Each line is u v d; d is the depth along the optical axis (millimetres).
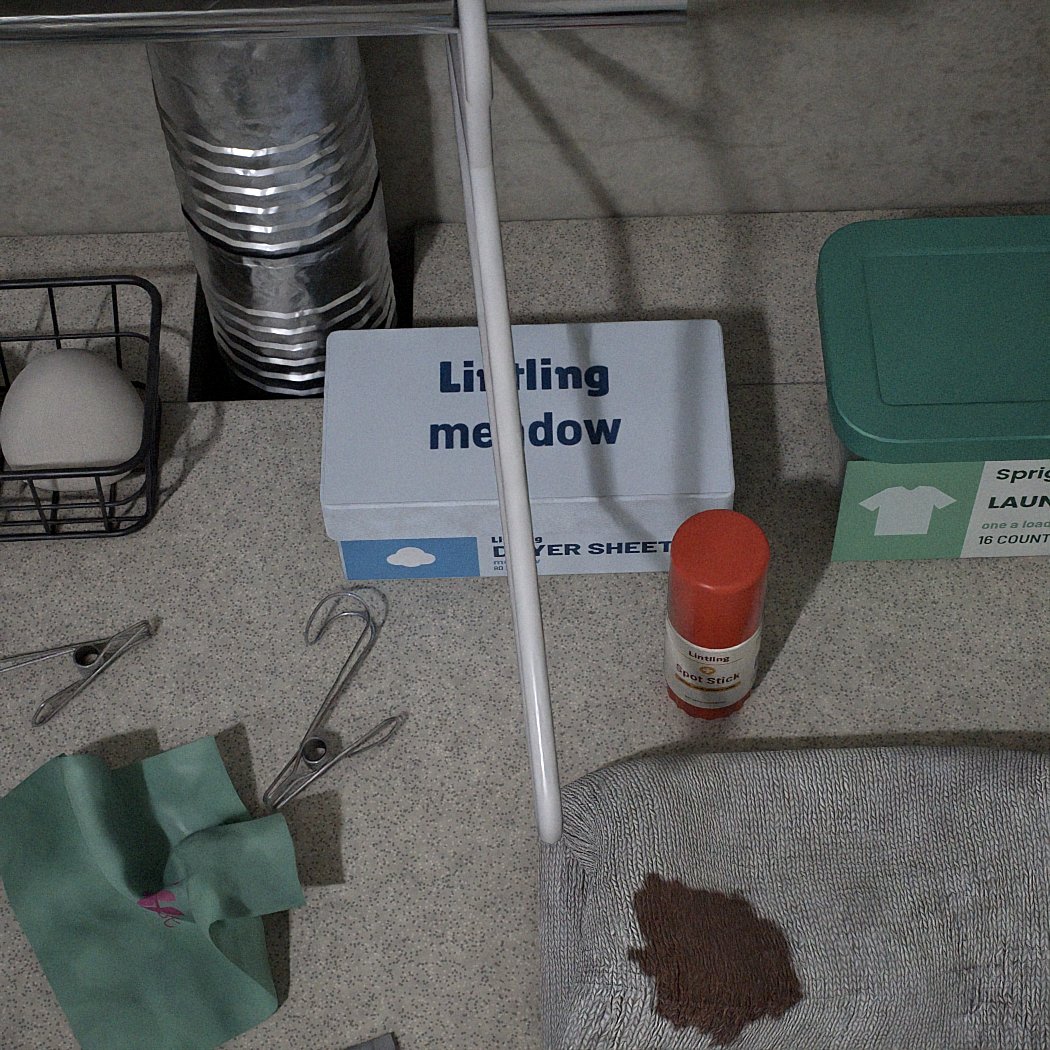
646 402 992
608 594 1020
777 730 979
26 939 935
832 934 870
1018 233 995
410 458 978
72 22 698
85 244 1142
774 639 1004
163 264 1134
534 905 937
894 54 1049
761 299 1111
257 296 1031
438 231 1141
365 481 972
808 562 1026
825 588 1018
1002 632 1003
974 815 888
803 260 1124
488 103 705
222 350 1113
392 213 1140
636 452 977
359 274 1041
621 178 1121
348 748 965
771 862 900
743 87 1066
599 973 846
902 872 880
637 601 1017
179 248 1139
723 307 1109
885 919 866
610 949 849
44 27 699
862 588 1018
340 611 1019
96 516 1051
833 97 1073
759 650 960
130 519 1044
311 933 933
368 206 1021
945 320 972
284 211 980
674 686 970
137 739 985
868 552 1018
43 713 994
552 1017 885
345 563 1012
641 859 877
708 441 979
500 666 1001
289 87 916
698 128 1090
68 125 1080
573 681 995
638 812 894
